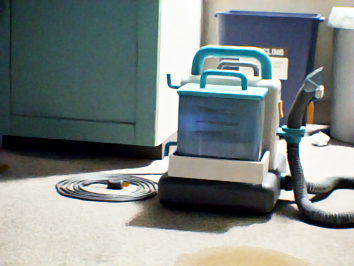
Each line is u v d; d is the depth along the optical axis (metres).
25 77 2.227
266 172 1.800
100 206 1.794
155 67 2.146
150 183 2.004
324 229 1.686
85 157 2.268
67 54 2.193
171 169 1.757
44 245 1.524
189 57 2.766
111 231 1.622
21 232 1.595
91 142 2.300
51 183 1.974
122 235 1.599
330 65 2.908
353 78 2.563
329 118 2.928
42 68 2.214
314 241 1.606
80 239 1.566
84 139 2.217
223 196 1.745
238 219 1.735
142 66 2.152
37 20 2.194
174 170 1.756
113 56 2.170
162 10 2.146
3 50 2.219
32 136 2.245
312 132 2.772
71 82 2.205
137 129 2.184
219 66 1.987
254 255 1.506
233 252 1.519
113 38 2.162
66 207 1.777
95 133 2.208
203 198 1.754
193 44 2.820
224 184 1.744
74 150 2.314
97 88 2.193
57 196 1.861
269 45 2.599
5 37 2.212
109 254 1.488
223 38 2.625
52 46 2.198
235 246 1.553
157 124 2.191
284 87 2.620
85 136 2.215
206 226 1.677
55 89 2.217
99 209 1.771
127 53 2.161
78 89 2.204
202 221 1.711
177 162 1.752
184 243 1.565
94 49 2.177
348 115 2.596
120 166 2.176
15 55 2.222
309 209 1.727
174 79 2.355
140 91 2.164
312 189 1.887
